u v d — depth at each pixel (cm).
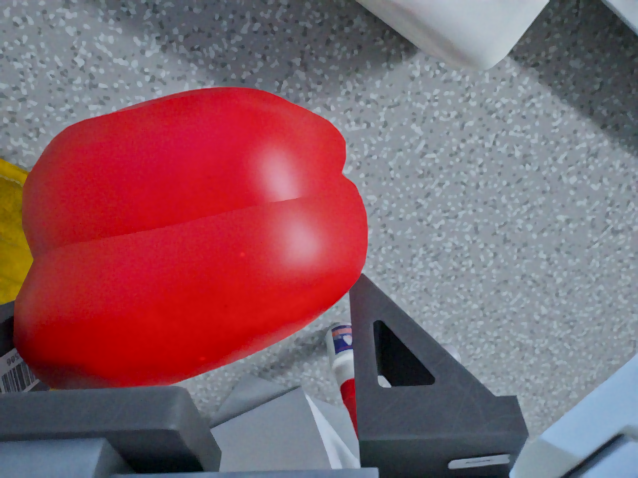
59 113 23.5
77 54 22.3
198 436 8.0
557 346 33.7
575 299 31.8
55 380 10.6
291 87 23.7
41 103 23.2
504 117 25.3
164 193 9.6
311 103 24.2
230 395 33.5
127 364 10.0
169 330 9.8
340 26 22.6
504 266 30.0
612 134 26.3
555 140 26.2
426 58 23.6
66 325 9.9
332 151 11.3
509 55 23.8
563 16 23.1
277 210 10.0
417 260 29.3
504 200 27.7
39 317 10.0
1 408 7.6
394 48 23.2
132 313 9.7
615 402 62.9
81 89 23.0
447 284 30.4
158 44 22.3
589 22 23.3
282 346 31.8
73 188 9.7
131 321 9.7
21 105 23.2
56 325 9.9
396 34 22.9
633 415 64.5
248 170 9.7
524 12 16.0
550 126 25.8
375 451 9.5
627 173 27.5
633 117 25.9
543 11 22.9
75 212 9.8
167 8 21.6
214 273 9.7
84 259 9.9
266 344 11.1
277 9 22.0
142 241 9.8
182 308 9.7
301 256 10.1
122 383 10.4
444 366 10.1
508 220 28.4
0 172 24.3
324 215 10.6
